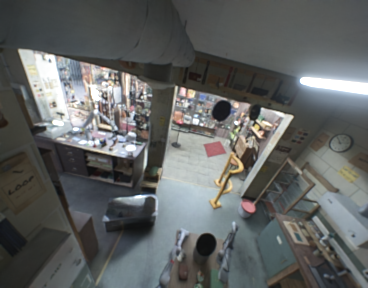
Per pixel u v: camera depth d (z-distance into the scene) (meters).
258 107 2.020
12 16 0.069
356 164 1.807
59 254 0.658
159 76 0.454
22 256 0.600
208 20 0.667
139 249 2.080
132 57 0.219
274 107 2.293
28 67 2.336
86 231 1.541
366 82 0.942
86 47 0.128
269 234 2.256
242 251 2.381
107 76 5.614
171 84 0.483
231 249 1.426
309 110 2.272
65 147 2.497
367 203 1.523
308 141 2.551
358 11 0.340
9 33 0.077
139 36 0.172
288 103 2.185
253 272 2.154
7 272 0.553
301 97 2.182
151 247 2.135
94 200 2.565
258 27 0.595
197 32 0.950
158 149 2.915
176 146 4.822
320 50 0.680
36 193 0.581
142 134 4.354
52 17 0.083
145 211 2.264
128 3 0.124
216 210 2.971
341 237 1.782
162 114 2.512
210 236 1.543
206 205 3.024
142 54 0.229
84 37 0.113
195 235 1.744
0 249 0.538
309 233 2.012
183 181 3.485
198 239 1.515
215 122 6.094
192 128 6.320
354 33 0.446
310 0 0.345
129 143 2.875
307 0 0.348
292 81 2.080
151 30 0.190
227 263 1.290
